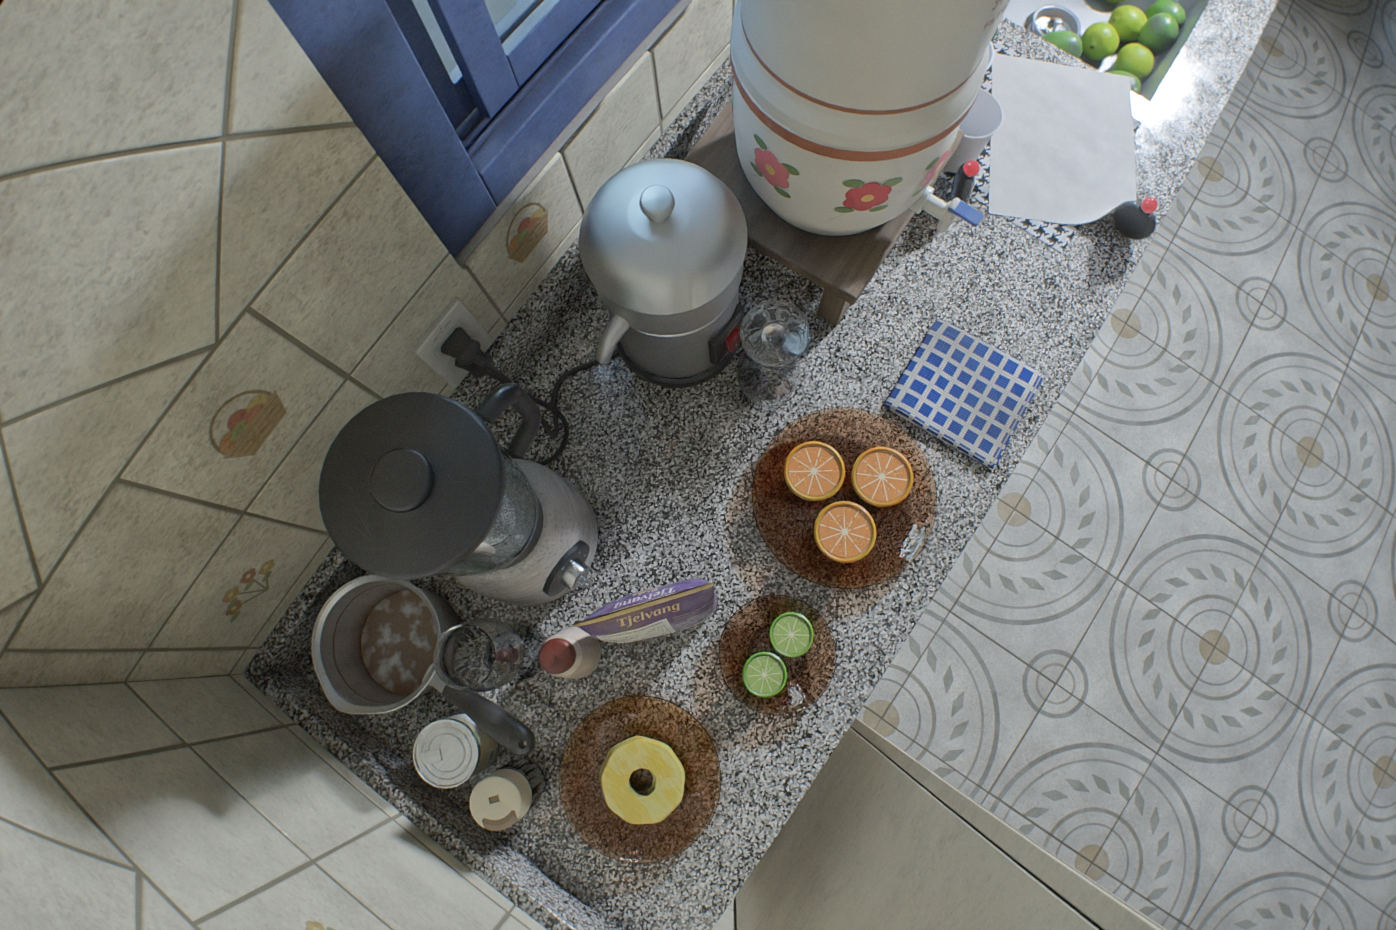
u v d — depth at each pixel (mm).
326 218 546
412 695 787
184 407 527
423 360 771
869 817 883
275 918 505
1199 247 1919
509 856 816
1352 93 2023
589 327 968
